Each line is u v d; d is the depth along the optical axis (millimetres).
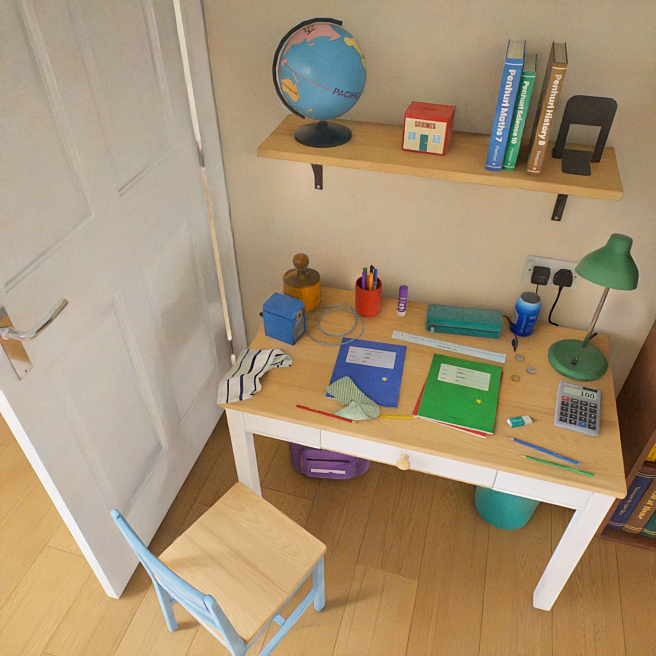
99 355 1354
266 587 1358
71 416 1303
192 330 1812
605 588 1678
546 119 1125
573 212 1439
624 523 1723
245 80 1463
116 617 1625
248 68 1441
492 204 1487
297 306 1524
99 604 1653
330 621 1613
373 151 1302
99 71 1176
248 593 1347
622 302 1560
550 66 1112
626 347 1648
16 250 1047
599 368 1469
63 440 1274
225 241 1801
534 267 1545
